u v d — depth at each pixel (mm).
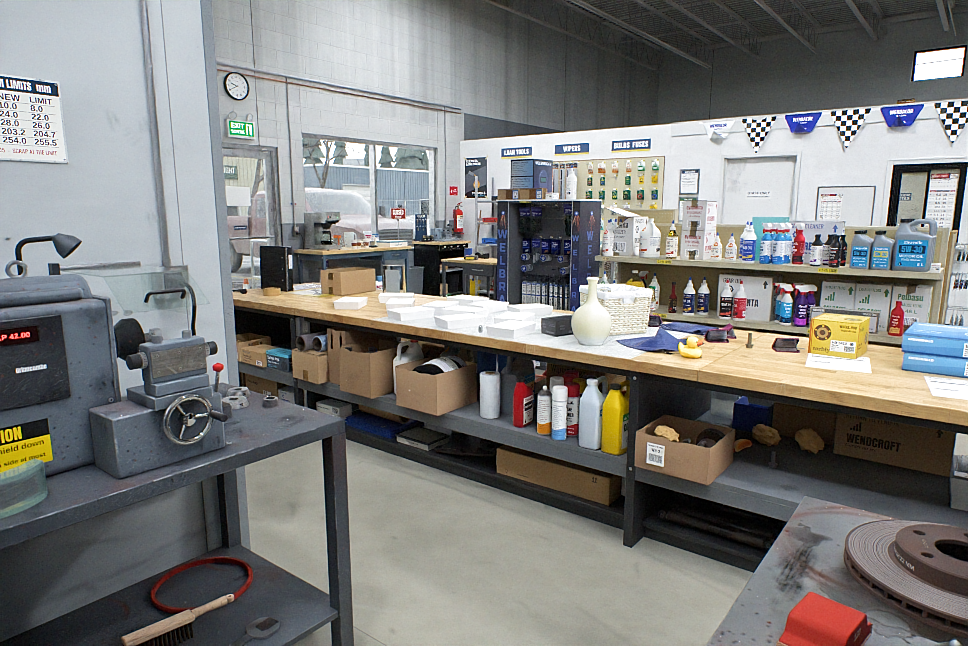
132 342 1661
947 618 778
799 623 744
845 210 7111
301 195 8035
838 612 755
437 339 3233
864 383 2198
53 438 1464
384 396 3502
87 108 1867
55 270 1705
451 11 9774
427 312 3474
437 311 3610
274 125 7629
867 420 2600
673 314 4839
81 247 1896
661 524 2710
